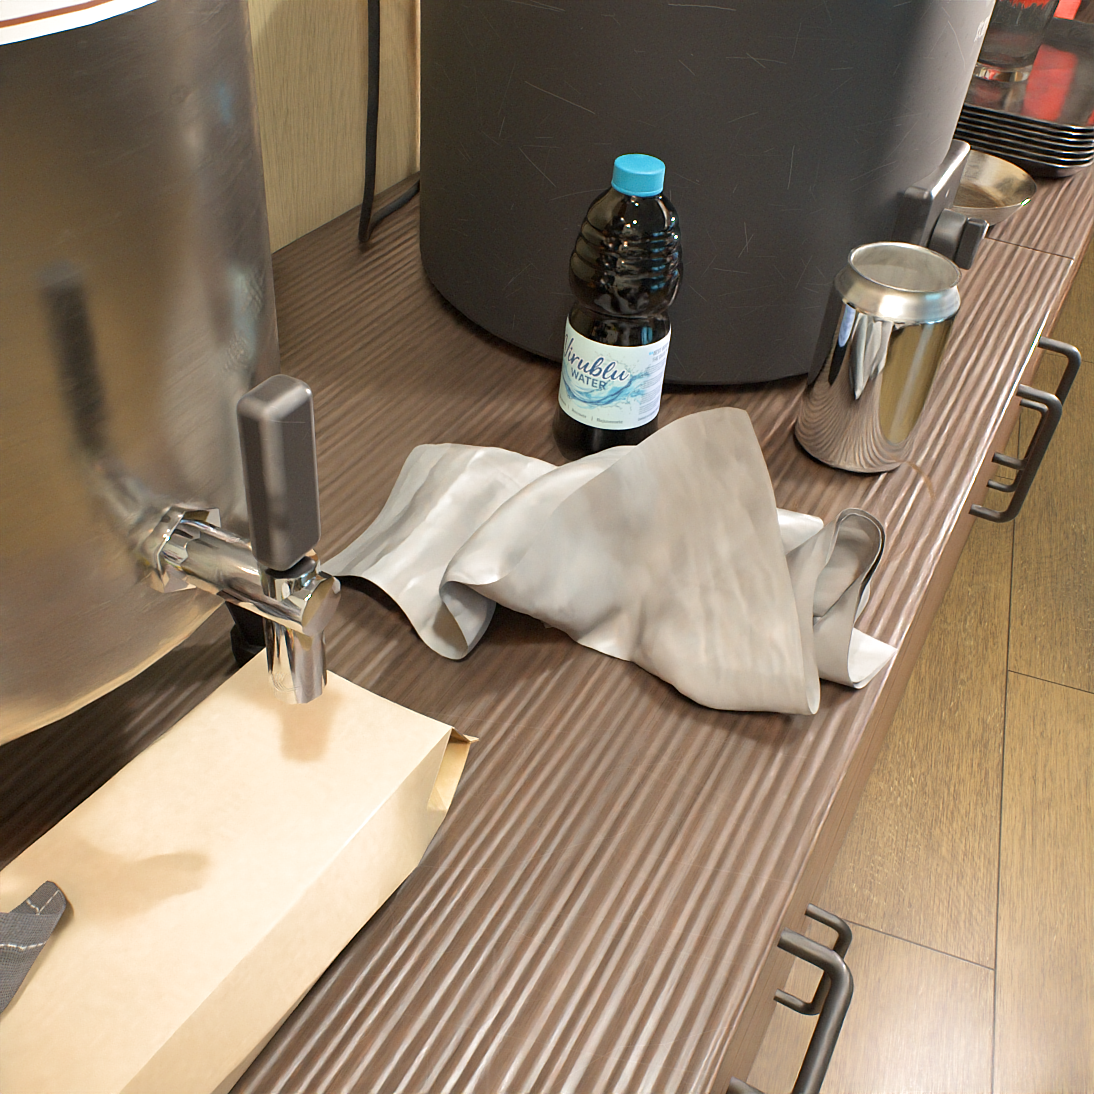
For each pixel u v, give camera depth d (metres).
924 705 1.782
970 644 1.896
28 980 0.338
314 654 0.324
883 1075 1.332
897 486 0.659
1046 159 1.009
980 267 0.887
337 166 0.851
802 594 0.506
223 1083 0.354
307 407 0.279
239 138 0.309
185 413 0.311
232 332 0.324
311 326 0.747
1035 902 1.526
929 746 1.718
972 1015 1.397
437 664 0.525
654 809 0.471
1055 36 1.236
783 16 0.568
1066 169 1.010
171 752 0.404
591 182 0.631
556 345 0.700
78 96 0.245
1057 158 1.003
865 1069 1.336
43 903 0.350
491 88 0.637
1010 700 1.805
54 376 0.269
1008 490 1.452
